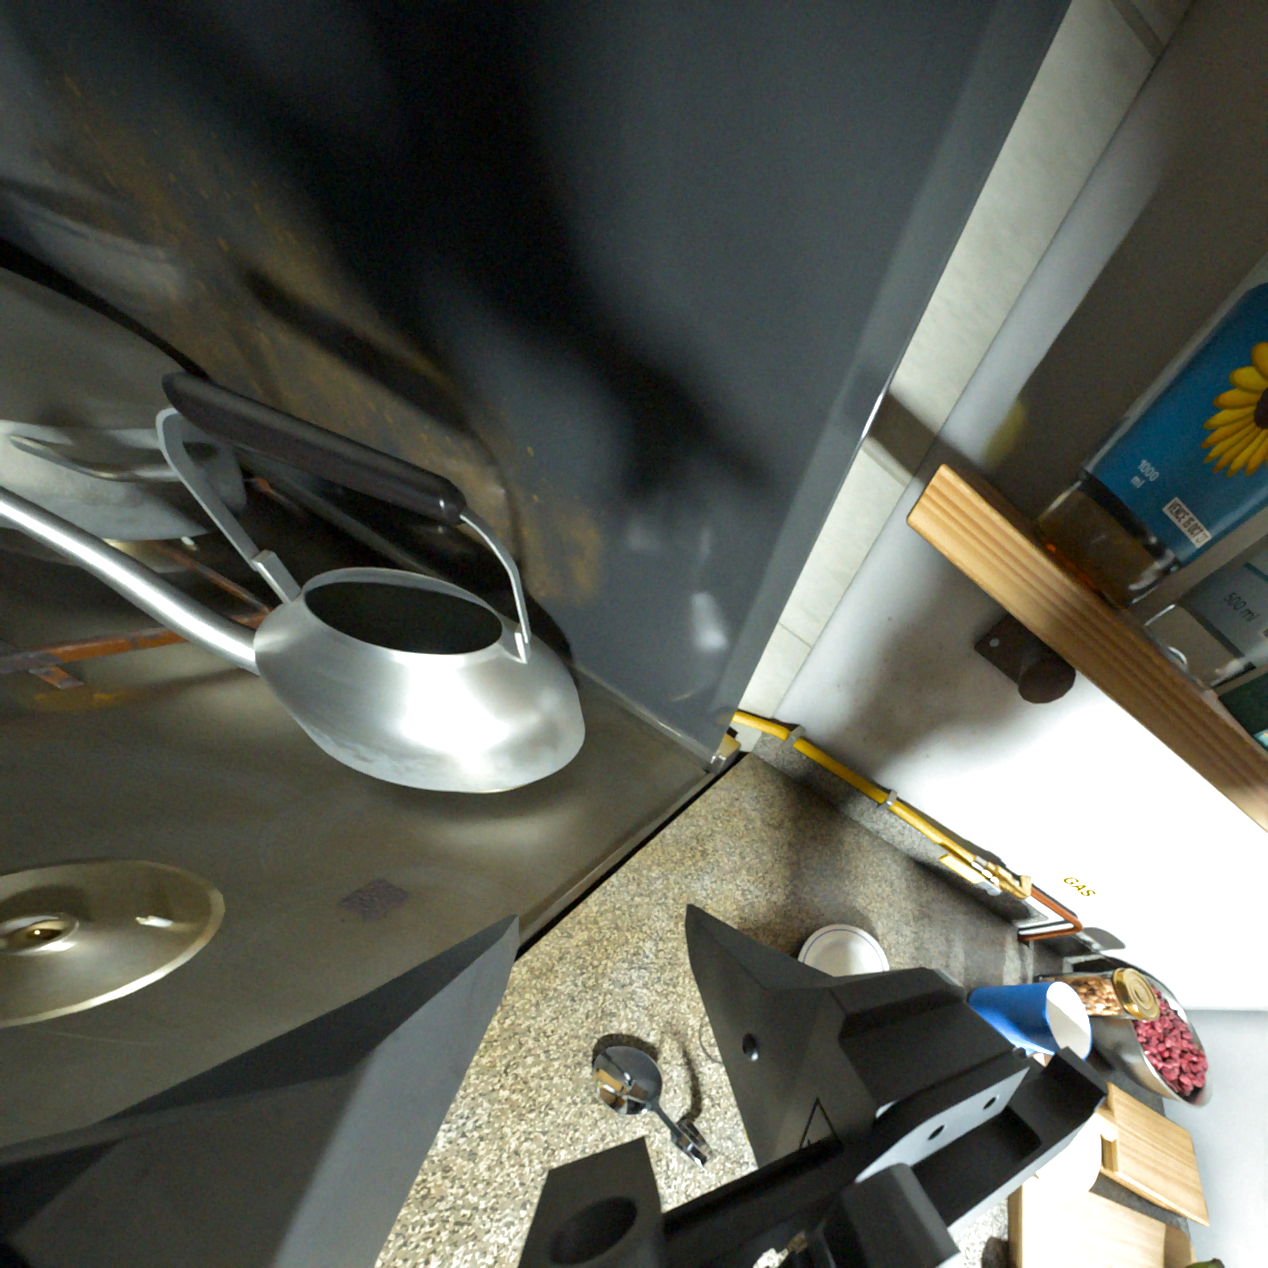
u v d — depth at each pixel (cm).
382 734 24.2
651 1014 31.5
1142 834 40.1
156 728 27.1
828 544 29.8
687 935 11.3
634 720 46.1
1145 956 55.8
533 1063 26.7
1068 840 44.4
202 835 25.6
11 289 24.3
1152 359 18.9
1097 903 50.9
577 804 38.8
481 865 32.2
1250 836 35.9
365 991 25.5
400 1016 5.4
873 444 24.5
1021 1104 6.7
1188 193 15.7
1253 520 21.6
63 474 23.9
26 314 23.9
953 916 55.5
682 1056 31.0
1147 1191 42.4
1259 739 21.3
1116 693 19.0
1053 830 44.1
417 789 32.8
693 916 10.6
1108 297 18.1
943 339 20.4
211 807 26.4
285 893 26.0
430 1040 6.0
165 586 21.3
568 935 31.5
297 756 30.0
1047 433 21.9
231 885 25.1
